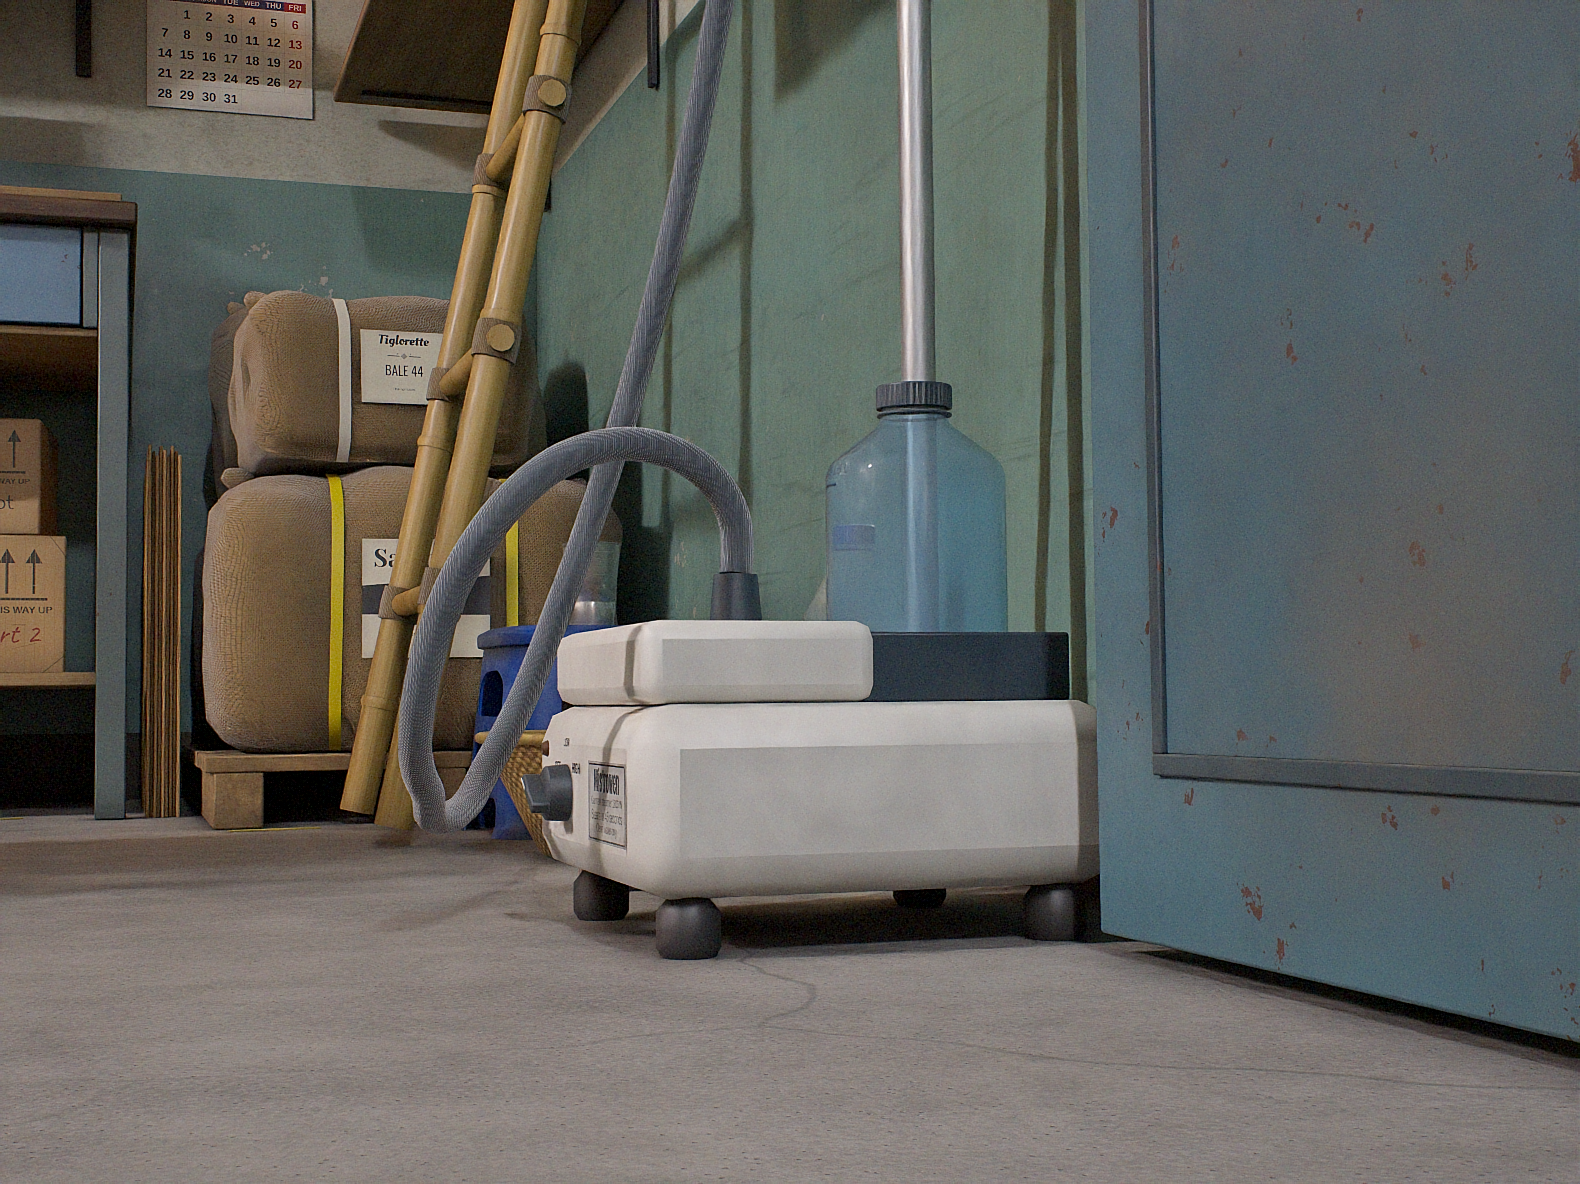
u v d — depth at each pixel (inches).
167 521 111.92
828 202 84.10
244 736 102.11
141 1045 36.20
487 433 87.13
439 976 44.81
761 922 54.96
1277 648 40.34
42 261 109.25
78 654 132.16
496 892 64.51
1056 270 63.56
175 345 135.09
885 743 48.13
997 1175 25.62
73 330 109.91
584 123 128.52
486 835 92.40
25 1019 39.43
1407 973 36.34
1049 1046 35.02
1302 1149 26.96
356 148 139.50
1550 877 32.76
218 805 98.77
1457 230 35.05
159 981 44.59
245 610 101.50
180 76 136.00
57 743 131.48
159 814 110.66
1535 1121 28.66
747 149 95.04
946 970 44.90
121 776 109.05
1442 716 35.33
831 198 83.75
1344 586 38.16
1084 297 61.70
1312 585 39.18
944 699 51.71
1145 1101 30.21
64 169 133.55
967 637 51.98
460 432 87.18
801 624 48.67
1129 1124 28.60
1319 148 39.09
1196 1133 27.98
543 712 90.09
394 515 103.74
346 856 80.58
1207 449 42.98
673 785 46.51
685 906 47.22
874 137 79.02
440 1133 28.46
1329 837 38.68
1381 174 37.17
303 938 52.43
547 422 139.04
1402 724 36.42
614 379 120.29
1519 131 33.54
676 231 59.09
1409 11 36.42
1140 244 46.00
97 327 110.07
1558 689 32.52
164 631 110.88
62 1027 38.37
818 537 84.99
